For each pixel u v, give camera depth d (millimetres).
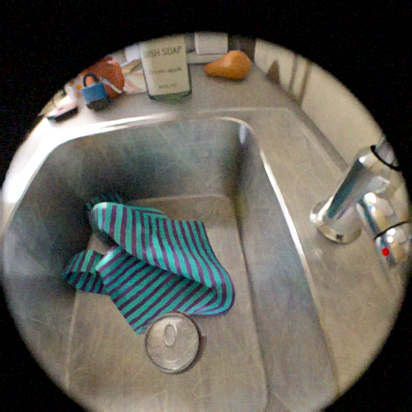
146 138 312
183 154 345
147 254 287
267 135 257
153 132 305
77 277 318
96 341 281
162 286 317
